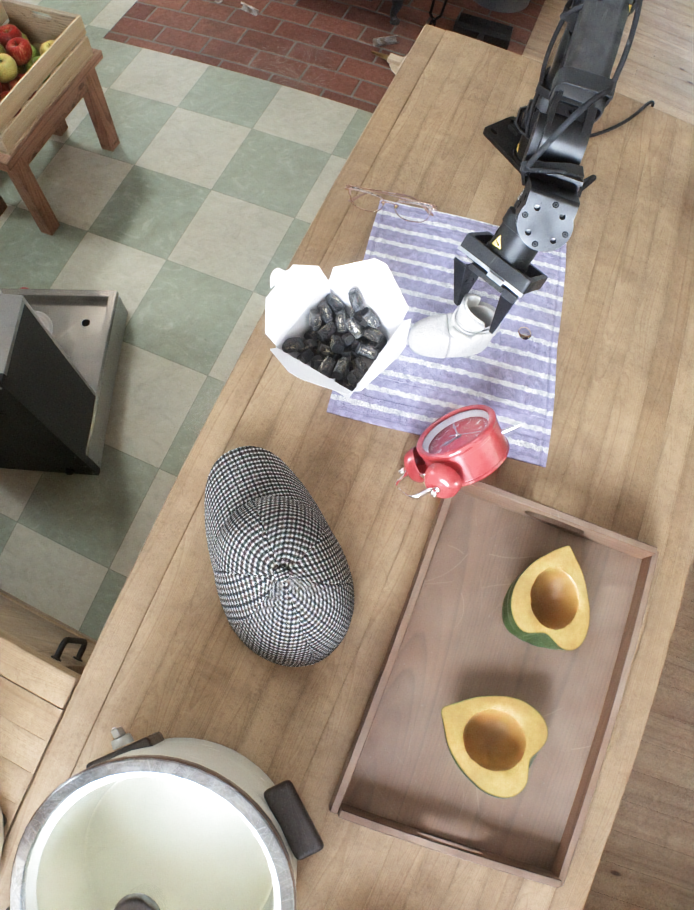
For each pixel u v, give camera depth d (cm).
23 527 174.5
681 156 109.9
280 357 84.0
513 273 76.1
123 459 181.9
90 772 56.9
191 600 82.3
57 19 169.4
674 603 83.9
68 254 203.1
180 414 186.7
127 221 207.6
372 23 243.5
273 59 234.4
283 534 71.0
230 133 221.0
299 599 69.8
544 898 71.4
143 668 79.3
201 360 192.3
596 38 64.9
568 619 78.5
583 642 81.3
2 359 118.9
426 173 105.3
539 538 85.6
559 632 76.6
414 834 69.8
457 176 105.3
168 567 83.5
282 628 70.1
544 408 91.9
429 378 92.7
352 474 88.3
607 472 89.6
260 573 69.7
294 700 78.8
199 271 202.1
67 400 151.8
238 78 230.4
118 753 66.8
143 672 79.1
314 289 88.9
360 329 88.6
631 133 111.0
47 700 77.5
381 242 99.9
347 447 89.5
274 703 78.6
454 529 85.7
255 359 93.2
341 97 228.5
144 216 208.4
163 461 182.1
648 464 90.2
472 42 117.0
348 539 85.5
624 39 248.8
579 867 72.6
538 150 65.7
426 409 91.2
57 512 176.3
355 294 87.6
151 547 84.2
